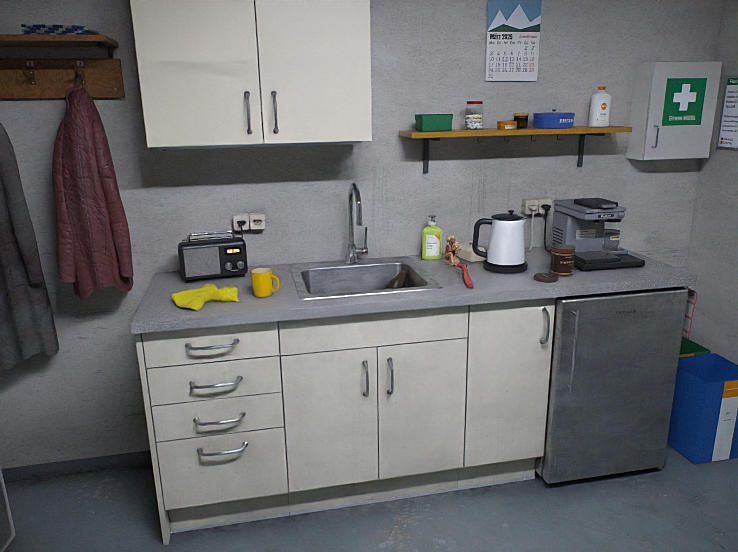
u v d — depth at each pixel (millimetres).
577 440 2429
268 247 2555
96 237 2179
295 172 2492
